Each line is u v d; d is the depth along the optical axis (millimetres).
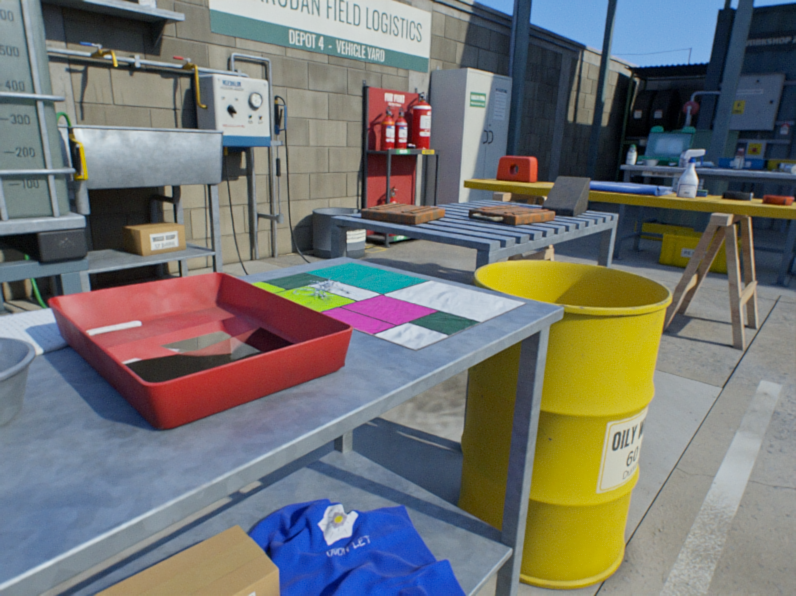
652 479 1448
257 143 3337
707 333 2626
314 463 1170
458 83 4754
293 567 879
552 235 1628
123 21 2892
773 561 1171
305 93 3902
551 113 6896
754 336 2596
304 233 4172
